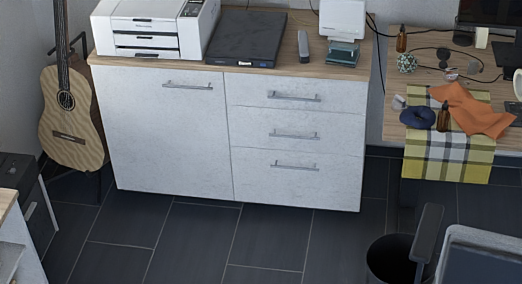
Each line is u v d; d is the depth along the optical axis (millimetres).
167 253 2839
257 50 2521
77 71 2845
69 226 2969
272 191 2889
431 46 2636
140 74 2618
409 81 2462
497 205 2972
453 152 2226
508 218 2909
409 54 2465
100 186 3132
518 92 2362
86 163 3043
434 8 2731
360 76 2455
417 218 2937
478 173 2263
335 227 2919
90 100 2876
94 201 3085
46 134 3072
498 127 2232
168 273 2757
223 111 2665
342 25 2600
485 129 2235
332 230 2907
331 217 2964
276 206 3027
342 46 2483
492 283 1599
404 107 2318
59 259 2824
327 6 2563
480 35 2543
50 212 2869
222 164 2840
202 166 2865
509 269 1543
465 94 2365
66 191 3139
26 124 3094
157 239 2900
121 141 2853
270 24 2660
